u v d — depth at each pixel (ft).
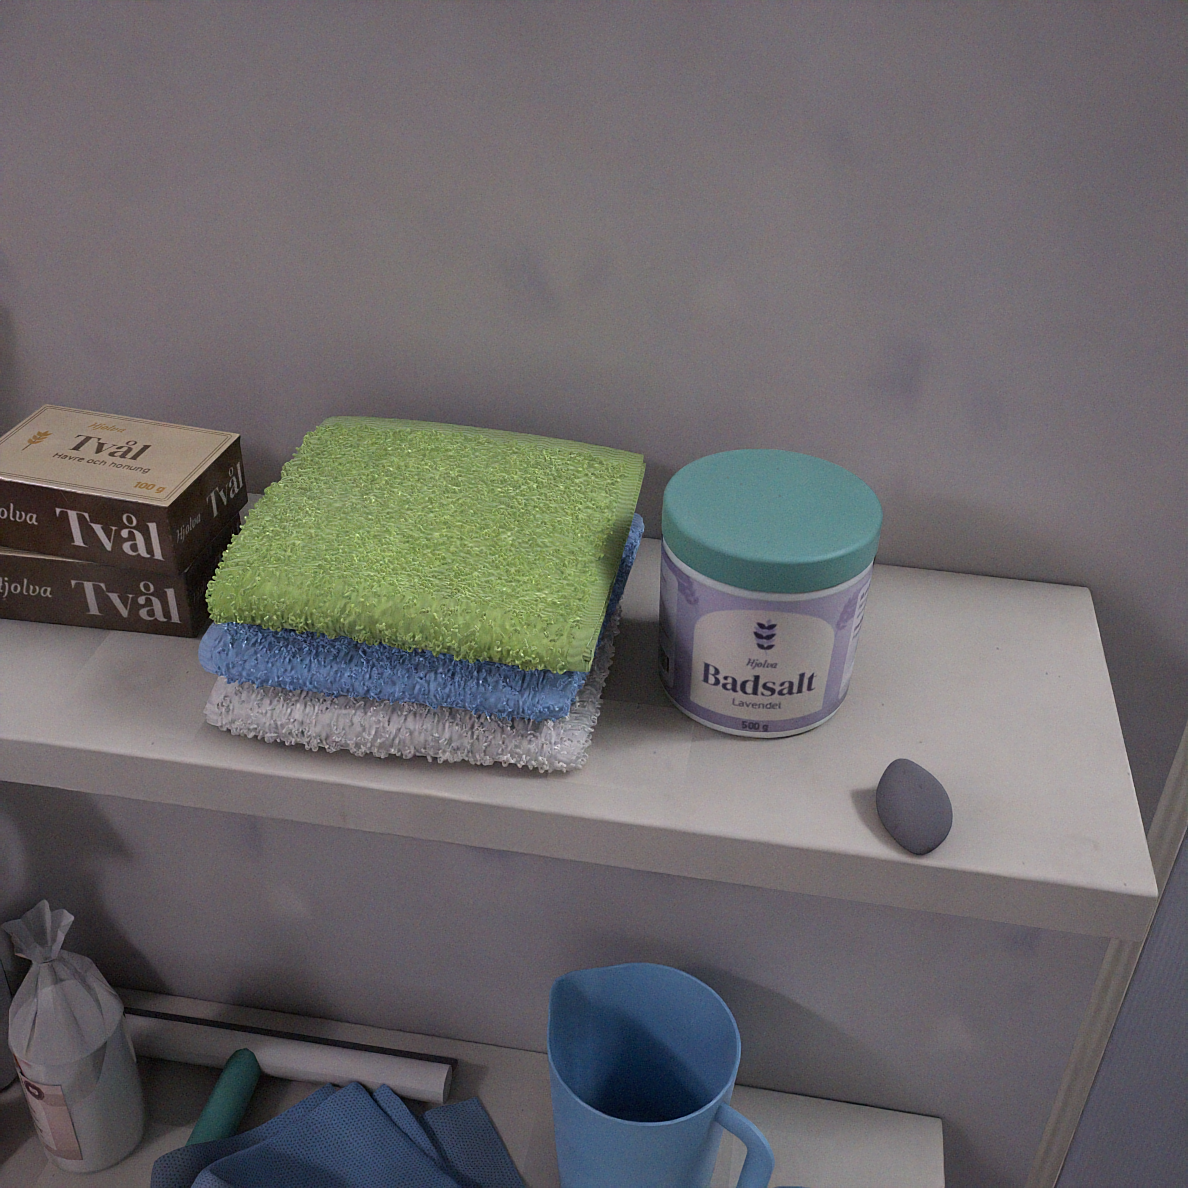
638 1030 2.647
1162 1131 3.427
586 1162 2.416
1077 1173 3.574
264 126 1.859
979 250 1.792
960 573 2.060
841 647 1.686
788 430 1.983
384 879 2.668
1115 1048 3.290
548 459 1.879
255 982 2.916
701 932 2.603
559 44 1.735
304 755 1.688
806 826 1.610
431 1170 2.606
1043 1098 2.704
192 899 2.796
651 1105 2.751
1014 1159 2.824
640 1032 2.650
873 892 1.609
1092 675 1.863
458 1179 2.631
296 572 1.627
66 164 1.938
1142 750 2.197
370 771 1.668
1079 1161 3.546
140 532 1.769
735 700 1.698
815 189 1.783
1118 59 1.640
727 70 1.719
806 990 2.645
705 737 1.736
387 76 1.793
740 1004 2.700
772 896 2.518
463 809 1.645
